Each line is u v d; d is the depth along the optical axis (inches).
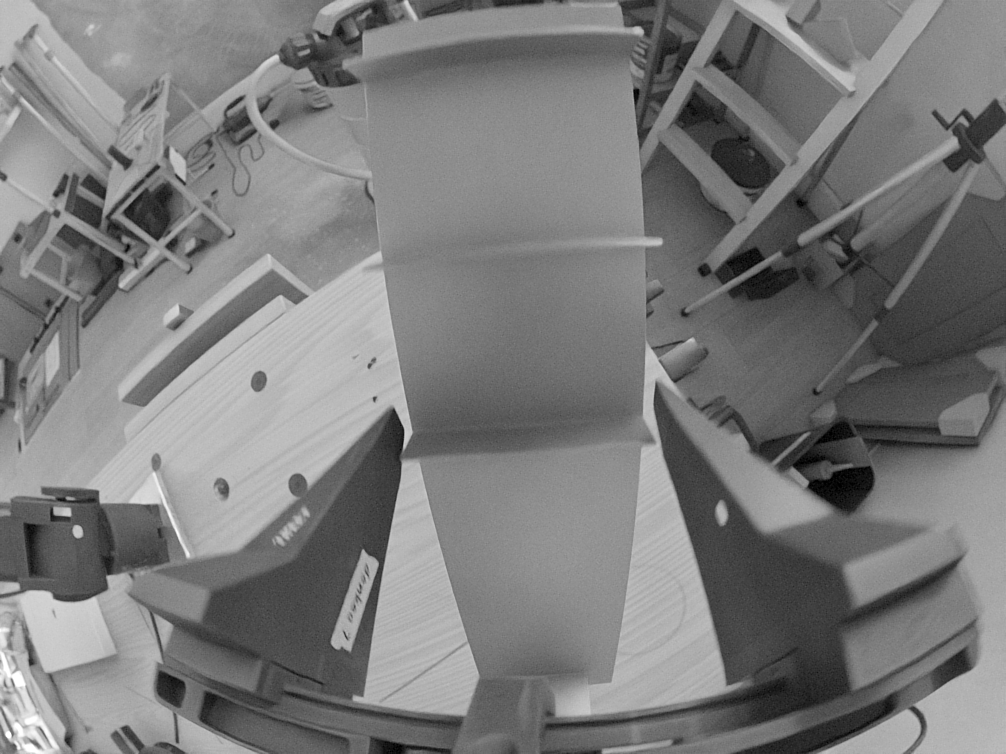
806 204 48.23
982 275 23.15
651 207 49.28
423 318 4.56
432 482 5.34
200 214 51.77
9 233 37.59
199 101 54.83
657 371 10.34
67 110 30.87
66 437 48.75
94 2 21.24
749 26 36.50
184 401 11.16
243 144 59.46
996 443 16.54
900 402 29.22
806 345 43.63
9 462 49.33
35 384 51.96
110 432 47.93
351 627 3.21
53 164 38.12
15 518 4.18
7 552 3.72
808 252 42.90
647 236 48.30
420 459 4.48
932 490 20.63
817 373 42.71
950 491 18.46
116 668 8.73
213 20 41.89
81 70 29.52
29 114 25.99
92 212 53.56
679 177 50.24
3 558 3.55
